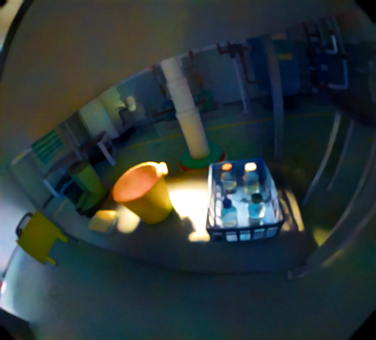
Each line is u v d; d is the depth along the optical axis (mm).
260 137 1294
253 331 255
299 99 1818
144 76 2425
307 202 614
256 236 455
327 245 200
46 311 350
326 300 193
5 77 55
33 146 742
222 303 411
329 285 238
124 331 347
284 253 361
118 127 2604
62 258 806
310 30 1018
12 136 239
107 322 386
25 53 56
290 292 327
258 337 221
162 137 2151
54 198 1861
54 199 1827
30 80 113
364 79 564
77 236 745
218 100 2459
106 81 499
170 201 716
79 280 626
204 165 984
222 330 304
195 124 914
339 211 458
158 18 150
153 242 589
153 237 612
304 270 289
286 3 88
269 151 1084
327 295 208
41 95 196
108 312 441
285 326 210
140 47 274
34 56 74
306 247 334
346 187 518
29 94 147
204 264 446
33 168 1570
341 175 594
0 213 888
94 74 315
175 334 328
